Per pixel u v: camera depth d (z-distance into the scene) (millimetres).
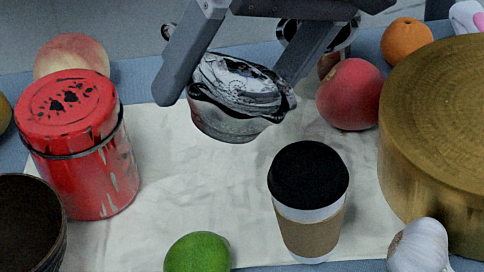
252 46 912
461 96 697
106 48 1304
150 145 811
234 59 638
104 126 672
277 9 539
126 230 735
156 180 776
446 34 896
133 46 1306
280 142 797
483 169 636
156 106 852
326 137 796
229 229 724
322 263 691
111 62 917
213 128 595
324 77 798
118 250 718
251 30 1303
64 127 662
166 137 817
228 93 617
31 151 678
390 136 670
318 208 612
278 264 694
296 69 634
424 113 686
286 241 671
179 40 557
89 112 674
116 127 688
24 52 1295
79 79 707
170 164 789
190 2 544
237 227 725
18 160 815
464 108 686
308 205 611
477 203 622
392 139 667
